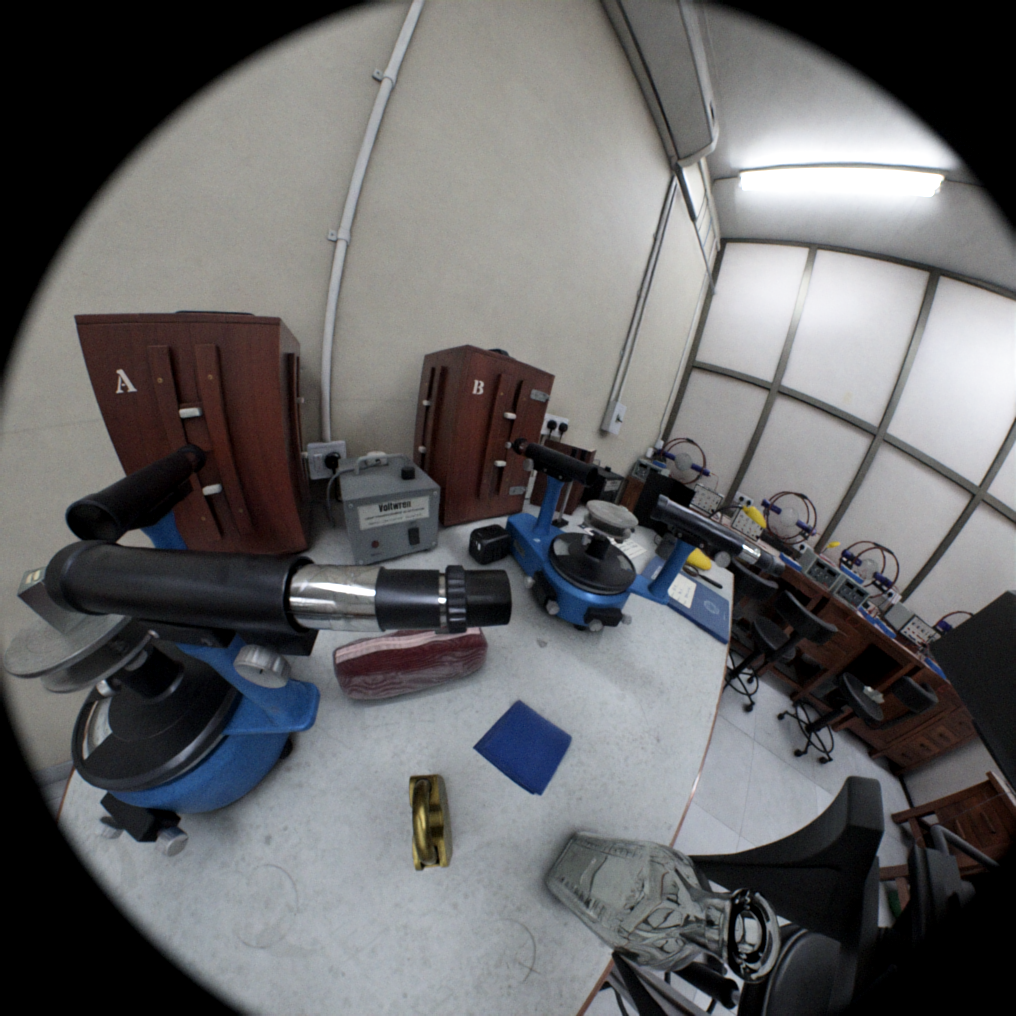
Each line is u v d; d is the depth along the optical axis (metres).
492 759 0.172
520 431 0.515
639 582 0.369
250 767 0.065
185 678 0.057
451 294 0.431
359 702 0.177
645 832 0.122
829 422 0.991
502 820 0.125
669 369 1.486
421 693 0.213
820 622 0.675
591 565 0.359
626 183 0.385
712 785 0.648
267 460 0.209
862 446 0.844
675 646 0.364
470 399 0.389
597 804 0.148
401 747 0.157
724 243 0.937
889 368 0.530
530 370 0.437
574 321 0.737
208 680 0.068
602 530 0.332
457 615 0.081
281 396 0.190
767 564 0.249
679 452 1.988
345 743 0.137
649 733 0.223
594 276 0.644
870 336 0.547
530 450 0.416
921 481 0.547
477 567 0.431
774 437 1.350
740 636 1.693
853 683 0.634
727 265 1.038
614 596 0.341
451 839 0.095
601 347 0.915
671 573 0.325
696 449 1.867
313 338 0.289
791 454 1.282
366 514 0.298
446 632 0.214
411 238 0.275
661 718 0.242
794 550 1.385
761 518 0.548
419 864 0.056
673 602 0.461
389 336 0.406
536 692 0.254
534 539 0.428
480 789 0.146
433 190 0.214
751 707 1.000
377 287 0.311
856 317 0.563
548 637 0.334
